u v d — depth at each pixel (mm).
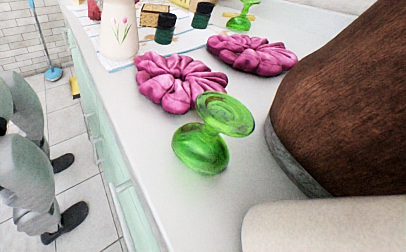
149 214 120
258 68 222
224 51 249
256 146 149
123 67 244
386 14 84
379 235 51
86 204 721
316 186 108
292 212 78
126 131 161
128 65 247
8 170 279
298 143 114
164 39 291
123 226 184
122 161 276
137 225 284
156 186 124
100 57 266
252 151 145
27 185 316
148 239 231
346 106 88
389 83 76
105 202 738
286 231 75
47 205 439
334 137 93
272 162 137
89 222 685
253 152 144
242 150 146
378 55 81
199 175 130
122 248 625
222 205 115
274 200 97
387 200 56
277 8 382
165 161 139
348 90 89
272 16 394
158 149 147
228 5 485
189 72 204
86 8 481
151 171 133
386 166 77
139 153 144
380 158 78
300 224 71
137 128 164
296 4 352
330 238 60
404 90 72
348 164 89
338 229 60
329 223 63
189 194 120
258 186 124
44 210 444
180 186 124
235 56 239
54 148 938
